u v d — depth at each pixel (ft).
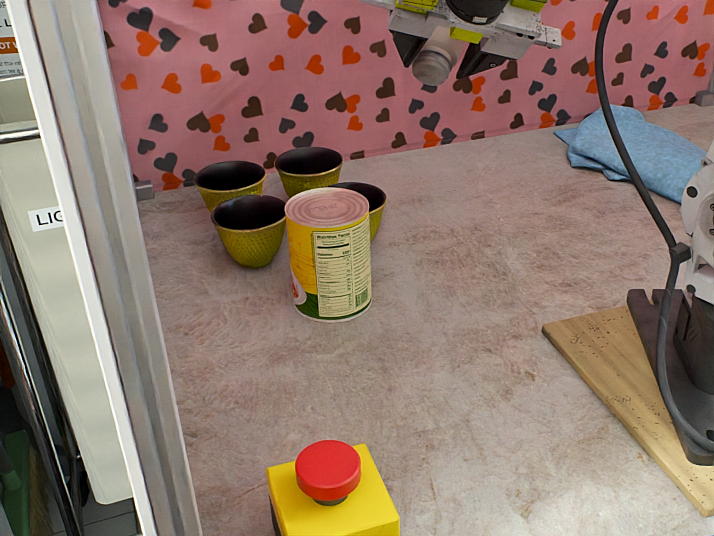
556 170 3.310
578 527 1.784
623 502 1.839
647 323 2.297
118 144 0.936
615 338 2.297
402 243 2.853
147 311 1.056
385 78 3.327
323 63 3.214
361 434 2.050
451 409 2.118
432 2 2.376
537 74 3.538
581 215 2.981
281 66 3.167
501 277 2.645
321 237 2.308
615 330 2.329
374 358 2.309
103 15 2.878
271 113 3.250
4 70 4.026
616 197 3.092
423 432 2.049
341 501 1.633
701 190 1.927
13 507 4.519
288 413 2.125
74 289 3.691
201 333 2.439
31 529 4.504
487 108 3.545
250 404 2.160
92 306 1.028
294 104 3.261
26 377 3.681
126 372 1.093
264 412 2.132
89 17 0.859
